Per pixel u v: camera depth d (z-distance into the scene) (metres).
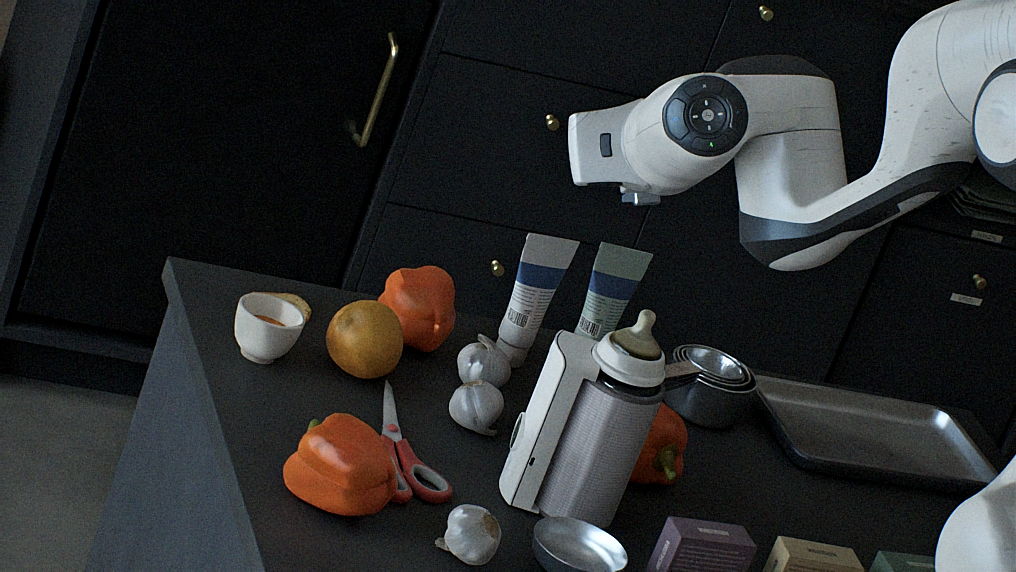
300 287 2.605
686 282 4.082
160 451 2.513
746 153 2.335
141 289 3.862
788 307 4.149
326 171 3.845
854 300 4.174
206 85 3.735
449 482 2.355
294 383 2.423
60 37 3.744
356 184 3.867
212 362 2.405
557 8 3.808
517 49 3.824
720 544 2.295
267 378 2.414
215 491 2.325
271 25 3.715
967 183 4.280
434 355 2.571
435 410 2.469
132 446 2.610
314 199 3.862
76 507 3.678
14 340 3.916
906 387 4.300
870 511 2.587
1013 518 1.920
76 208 3.775
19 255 3.786
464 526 2.215
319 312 2.570
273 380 2.414
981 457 2.736
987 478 2.716
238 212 3.842
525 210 3.953
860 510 2.582
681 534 2.283
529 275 2.571
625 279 2.615
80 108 3.704
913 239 4.167
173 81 3.719
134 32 3.670
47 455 3.775
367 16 3.745
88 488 3.734
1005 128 1.965
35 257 3.796
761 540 2.456
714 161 2.283
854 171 4.060
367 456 2.202
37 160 3.732
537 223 3.969
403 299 2.520
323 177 3.848
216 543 2.296
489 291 4.004
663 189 2.406
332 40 3.749
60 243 3.795
